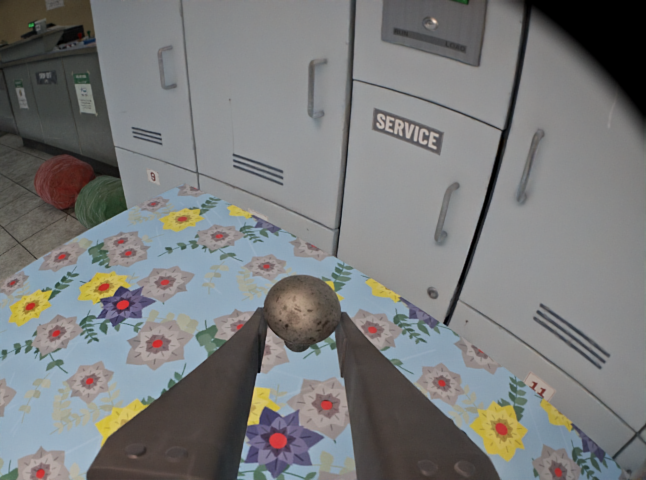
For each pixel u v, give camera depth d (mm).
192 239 682
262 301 586
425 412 106
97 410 490
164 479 85
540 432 450
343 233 758
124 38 746
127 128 1002
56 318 587
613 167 317
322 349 533
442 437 95
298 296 165
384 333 547
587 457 424
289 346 203
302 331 168
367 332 548
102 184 1774
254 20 530
